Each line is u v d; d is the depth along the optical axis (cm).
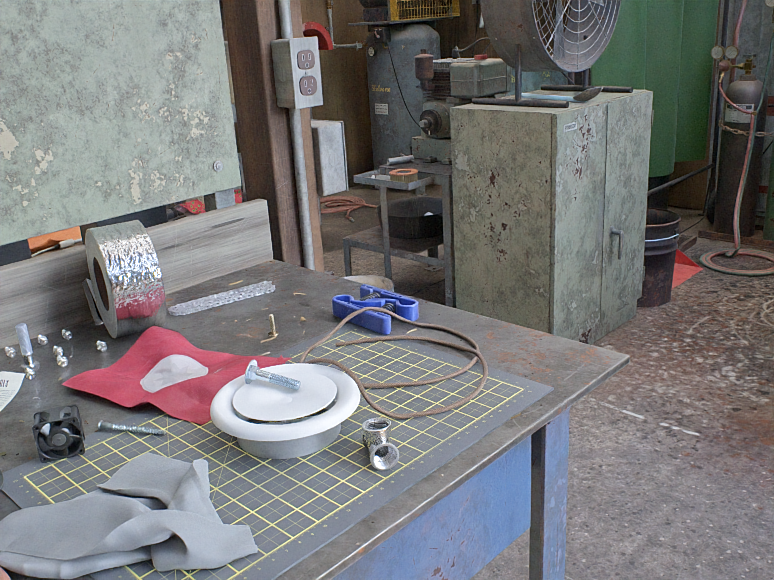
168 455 70.6
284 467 67.6
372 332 94.8
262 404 70.9
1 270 95.6
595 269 278.1
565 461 89.7
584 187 260.8
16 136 95.6
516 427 72.1
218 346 94.2
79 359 93.0
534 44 250.2
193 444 72.2
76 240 146.2
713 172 437.4
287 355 89.9
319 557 56.5
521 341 90.2
